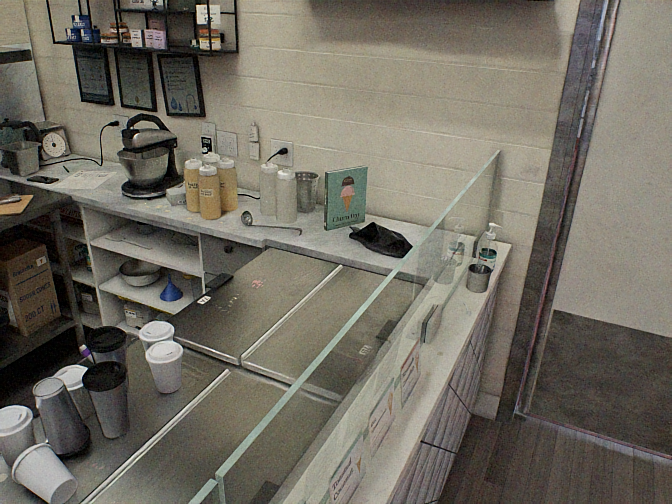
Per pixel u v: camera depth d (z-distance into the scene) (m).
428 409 1.326
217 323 1.660
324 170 2.479
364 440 1.229
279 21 2.292
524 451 2.416
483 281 1.821
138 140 2.432
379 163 2.346
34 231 3.012
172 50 2.368
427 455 1.587
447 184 2.247
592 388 2.390
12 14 2.860
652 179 1.967
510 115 2.032
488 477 2.280
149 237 2.773
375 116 2.270
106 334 1.311
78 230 2.825
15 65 2.922
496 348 2.444
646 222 2.032
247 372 1.498
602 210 2.086
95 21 2.728
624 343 2.248
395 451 1.202
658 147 1.918
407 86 2.162
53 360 2.888
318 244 2.150
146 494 1.095
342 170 2.203
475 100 2.067
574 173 2.074
